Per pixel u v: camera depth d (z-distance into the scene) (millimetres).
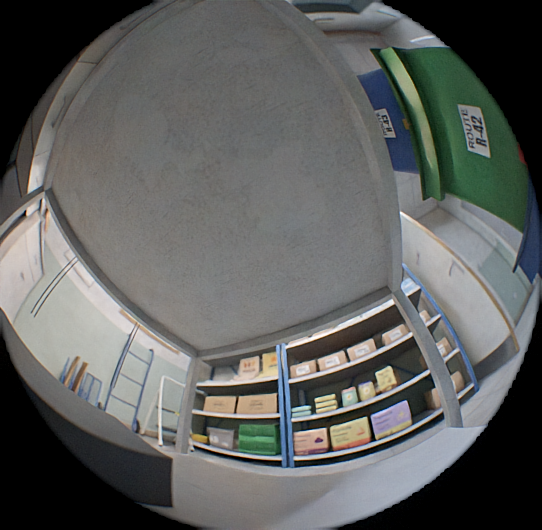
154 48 109
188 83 201
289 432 898
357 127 254
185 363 2042
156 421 1082
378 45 651
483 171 89
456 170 163
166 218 374
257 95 234
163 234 399
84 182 278
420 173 266
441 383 186
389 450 382
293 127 274
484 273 902
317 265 463
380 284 519
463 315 740
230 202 362
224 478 167
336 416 1137
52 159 157
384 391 827
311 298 539
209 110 246
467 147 101
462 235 1464
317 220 389
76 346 772
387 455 323
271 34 136
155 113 229
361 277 495
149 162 293
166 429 857
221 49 157
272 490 114
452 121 100
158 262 449
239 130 276
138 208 352
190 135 272
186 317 597
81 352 798
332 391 1387
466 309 695
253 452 848
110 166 276
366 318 1381
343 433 729
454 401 114
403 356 1211
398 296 466
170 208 361
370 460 365
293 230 403
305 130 276
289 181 338
